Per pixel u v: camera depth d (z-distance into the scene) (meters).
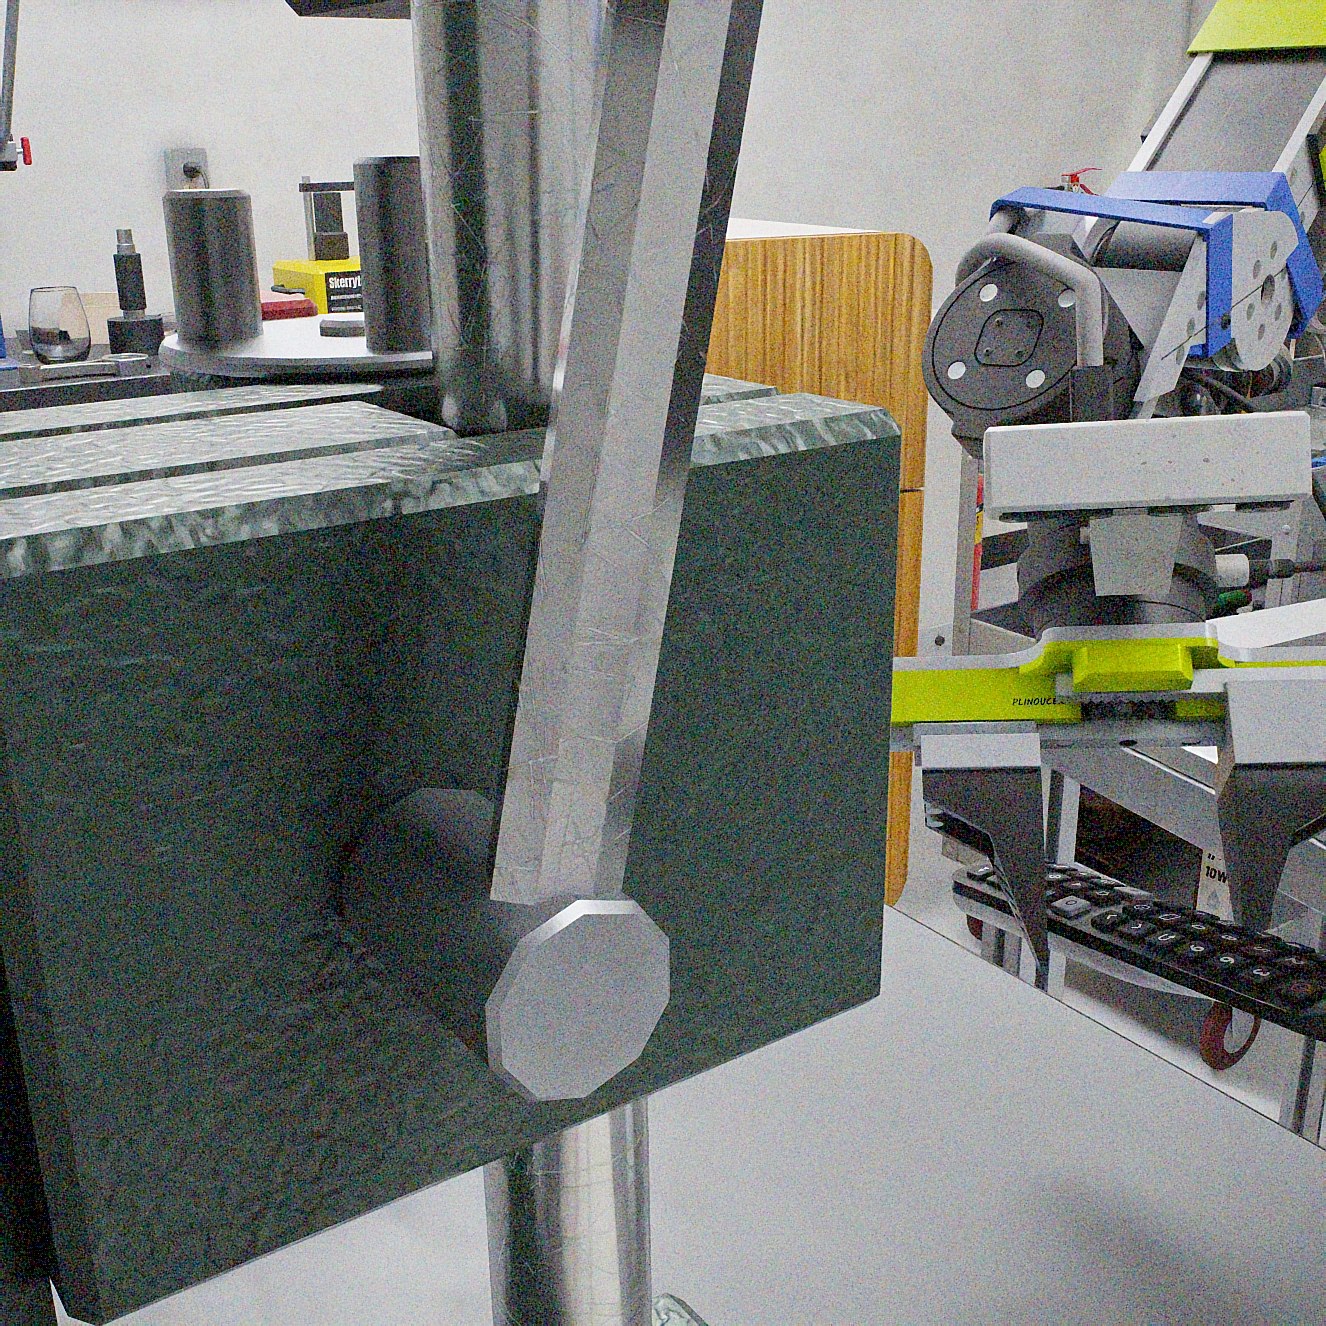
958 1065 0.596
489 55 0.186
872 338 2.174
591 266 0.136
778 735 0.202
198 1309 0.477
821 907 0.216
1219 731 0.494
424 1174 0.187
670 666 0.189
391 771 0.170
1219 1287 0.480
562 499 0.140
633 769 0.149
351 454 0.178
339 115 3.090
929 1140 0.552
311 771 0.164
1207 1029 2.079
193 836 0.158
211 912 0.162
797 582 0.197
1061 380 0.464
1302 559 1.816
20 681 0.144
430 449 0.180
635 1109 0.244
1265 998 0.403
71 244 2.864
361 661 0.164
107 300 2.741
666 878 0.197
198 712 0.155
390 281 0.232
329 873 0.169
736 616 0.193
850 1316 0.470
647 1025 0.154
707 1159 0.544
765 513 0.191
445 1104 0.186
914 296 2.184
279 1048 0.171
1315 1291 0.477
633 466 0.139
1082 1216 0.512
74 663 0.146
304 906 0.168
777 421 0.194
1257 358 0.538
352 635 0.163
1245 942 0.438
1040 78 4.161
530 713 0.145
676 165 0.133
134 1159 0.164
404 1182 0.186
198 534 0.151
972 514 2.229
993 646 2.251
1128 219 0.502
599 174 0.135
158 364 2.473
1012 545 4.587
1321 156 0.544
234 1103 0.169
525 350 0.198
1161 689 0.486
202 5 2.885
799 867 0.211
